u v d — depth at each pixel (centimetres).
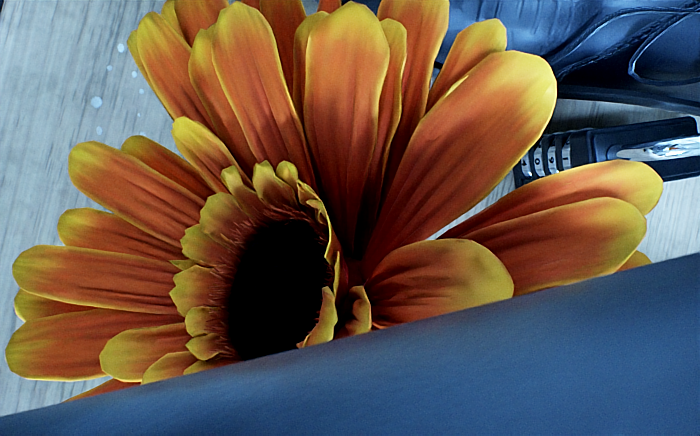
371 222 15.8
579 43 36.8
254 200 16.4
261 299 15.5
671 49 37.3
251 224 16.5
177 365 16.4
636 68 38.3
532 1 36.5
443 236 15.3
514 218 14.8
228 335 16.1
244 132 16.3
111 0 36.0
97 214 18.5
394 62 14.9
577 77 39.3
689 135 37.1
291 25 16.3
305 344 14.3
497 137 13.4
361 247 16.2
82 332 18.0
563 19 36.8
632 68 37.5
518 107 13.3
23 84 35.0
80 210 18.7
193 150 16.9
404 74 15.5
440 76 15.2
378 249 15.3
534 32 37.1
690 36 36.8
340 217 15.8
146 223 18.1
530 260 13.8
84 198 35.8
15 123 34.9
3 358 34.9
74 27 35.6
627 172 14.2
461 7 36.8
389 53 14.5
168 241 17.8
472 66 14.7
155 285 17.7
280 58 16.6
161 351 16.9
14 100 34.9
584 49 37.6
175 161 18.5
